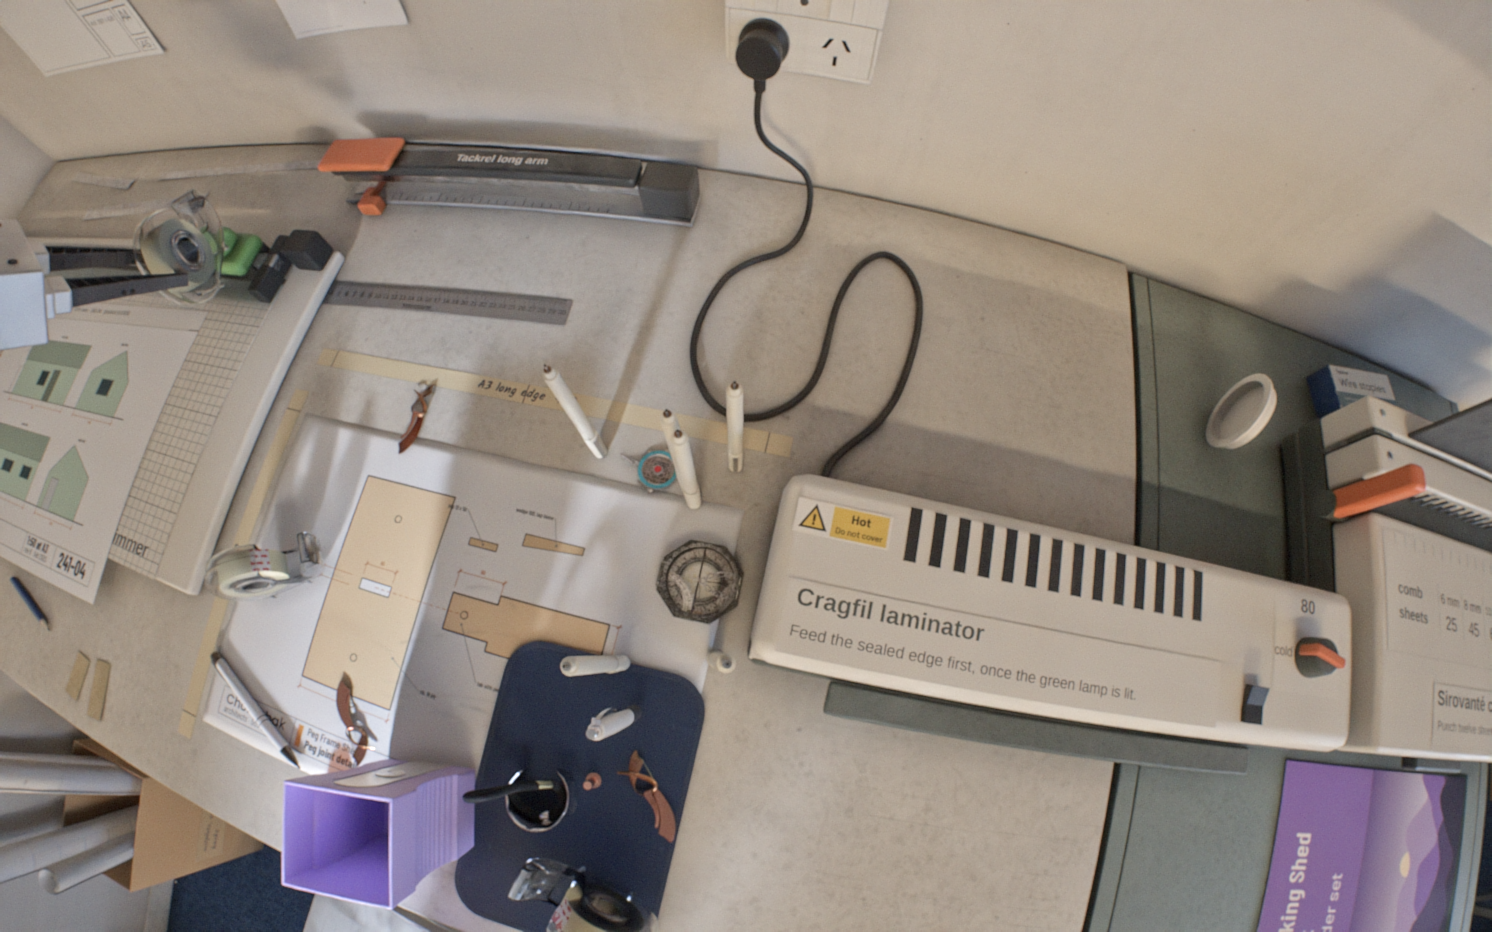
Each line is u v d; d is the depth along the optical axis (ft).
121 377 1.536
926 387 1.565
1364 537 1.135
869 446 1.516
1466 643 1.011
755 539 1.448
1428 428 1.069
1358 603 1.116
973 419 1.539
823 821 1.257
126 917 3.060
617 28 1.352
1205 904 1.156
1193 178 1.328
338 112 1.756
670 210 1.671
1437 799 1.171
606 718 0.956
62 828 2.445
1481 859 3.372
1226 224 1.424
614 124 1.698
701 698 1.328
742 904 1.203
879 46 1.181
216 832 3.237
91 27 1.274
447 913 1.183
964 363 1.587
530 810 1.198
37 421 1.498
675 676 1.343
